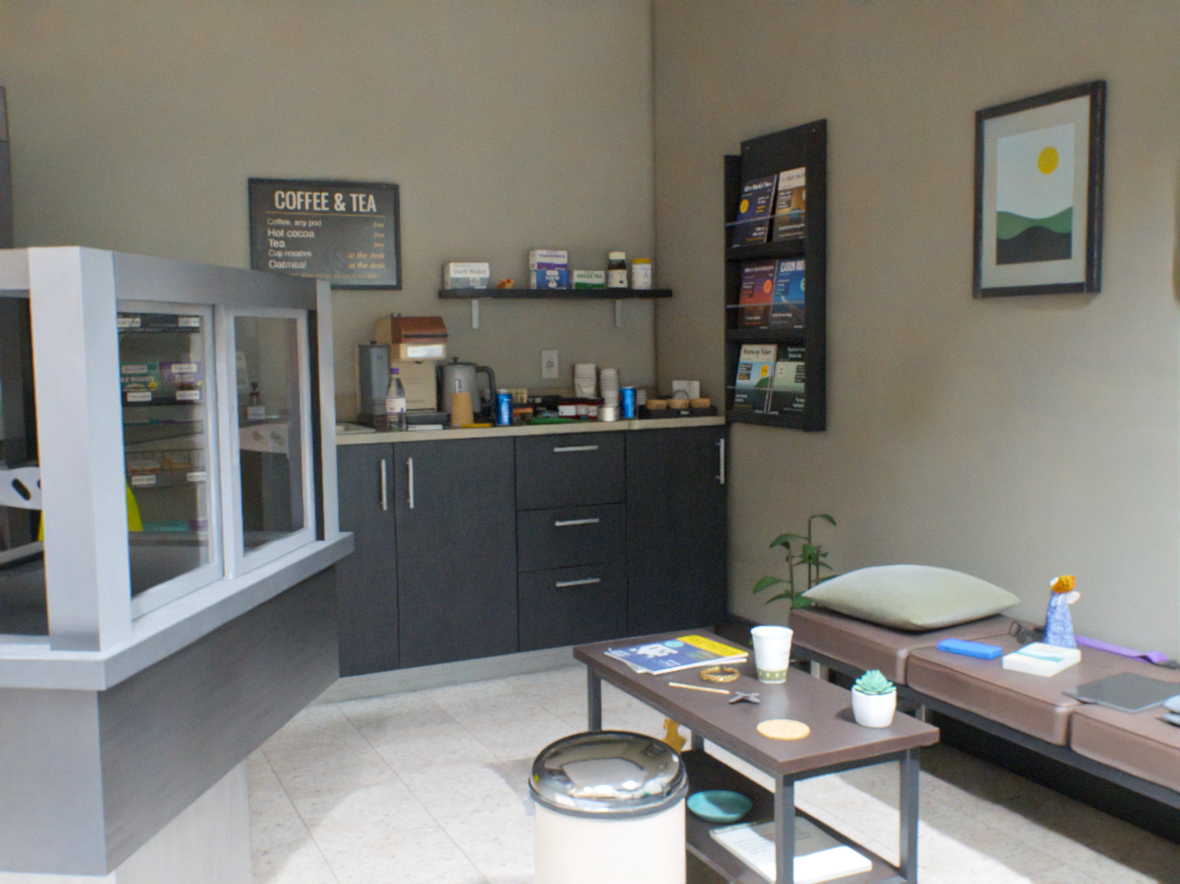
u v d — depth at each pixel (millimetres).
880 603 3056
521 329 4730
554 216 4757
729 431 4508
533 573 4175
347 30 4341
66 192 3970
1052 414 3078
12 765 1754
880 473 3716
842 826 2914
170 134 4100
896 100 3560
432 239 4541
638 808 2090
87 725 1732
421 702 3960
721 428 4475
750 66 4254
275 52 4234
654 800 2109
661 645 2907
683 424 4377
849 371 3830
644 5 4864
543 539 4183
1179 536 2754
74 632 1721
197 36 4115
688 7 4621
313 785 3233
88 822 1746
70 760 1741
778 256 4130
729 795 2711
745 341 4347
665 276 4897
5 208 3275
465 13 4532
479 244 4626
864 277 3738
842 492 3896
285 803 3110
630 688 2660
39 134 3922
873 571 3206
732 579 4543
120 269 1776
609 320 4899
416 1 4445
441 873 2690
